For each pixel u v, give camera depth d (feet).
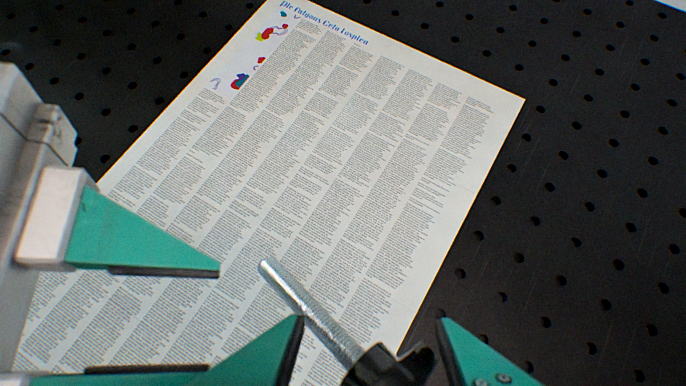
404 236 1.430
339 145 1.579
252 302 1.340
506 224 1.447
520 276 1.373
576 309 1.328
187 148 1.575
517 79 1.706
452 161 1.549
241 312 1.327
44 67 1.739
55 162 0.387
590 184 1.510
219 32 1.816
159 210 1.472
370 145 1.579
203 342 1.290
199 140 1.590
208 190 1.503
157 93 1.683
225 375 0.296
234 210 1.471
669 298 1.342
